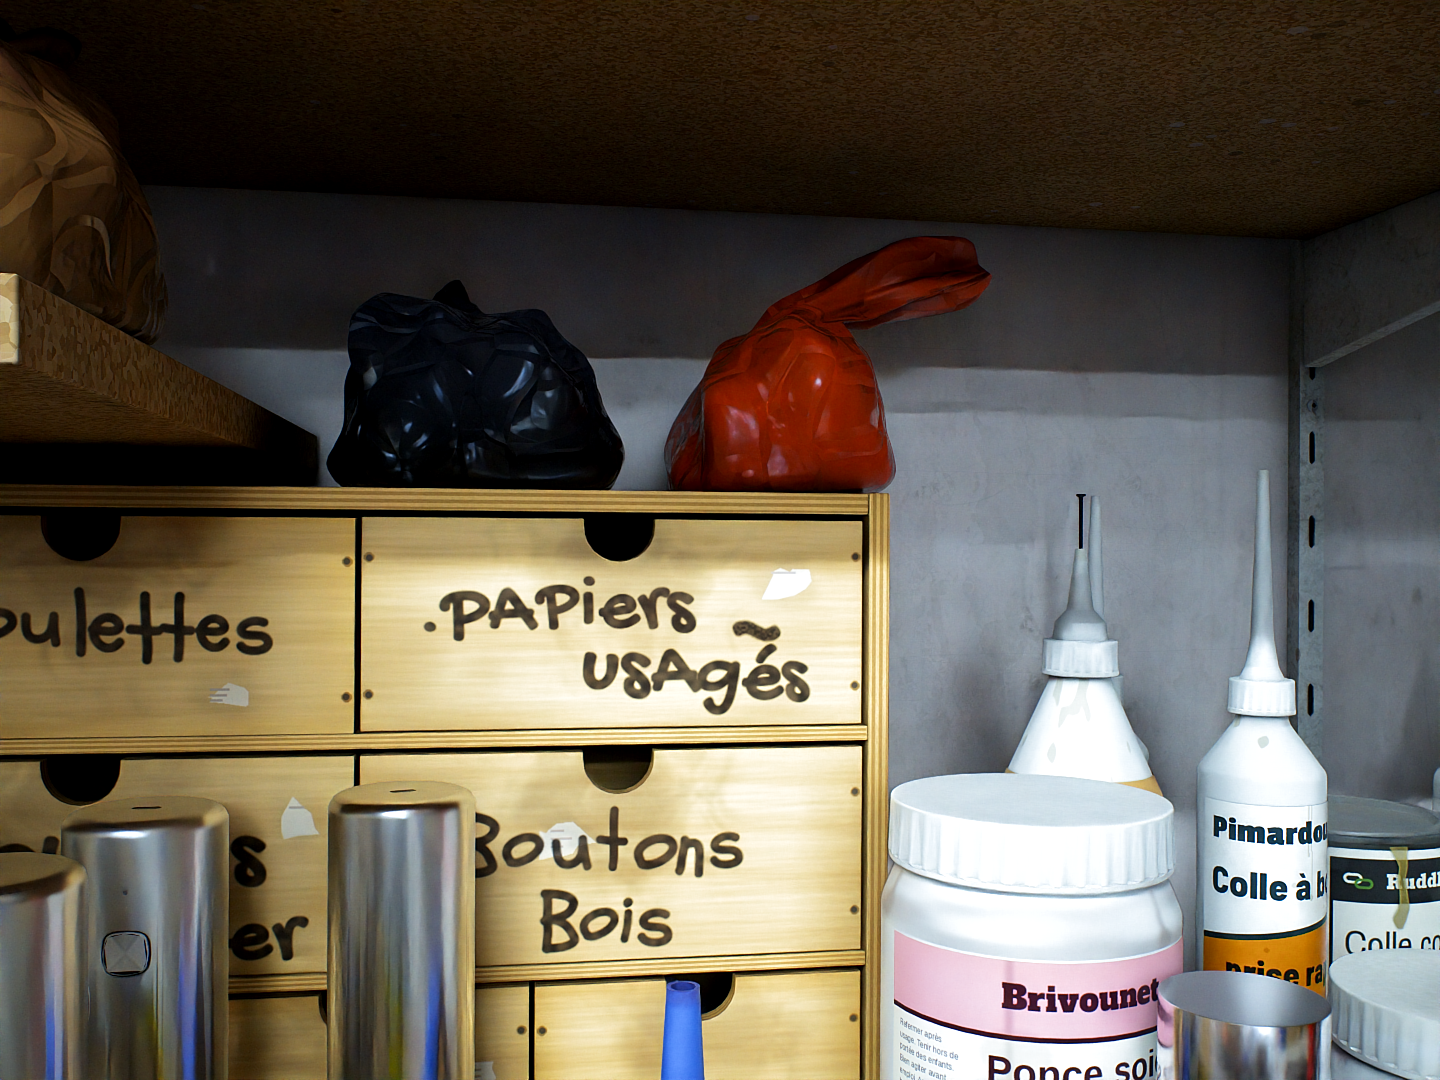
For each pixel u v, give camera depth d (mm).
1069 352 761
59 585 486
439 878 438
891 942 459
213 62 494
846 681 536
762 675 531
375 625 506
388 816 432
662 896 522
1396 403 795
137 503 490
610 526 694
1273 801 595
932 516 747
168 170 640
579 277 715
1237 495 778
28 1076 326
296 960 500
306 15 450
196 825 412
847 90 522
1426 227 667
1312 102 531
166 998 404
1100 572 691
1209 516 775
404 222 700
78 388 311
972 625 751
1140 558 768
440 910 438
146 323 366
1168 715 771
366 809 433
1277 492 782
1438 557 800
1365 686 792
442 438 536
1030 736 597
